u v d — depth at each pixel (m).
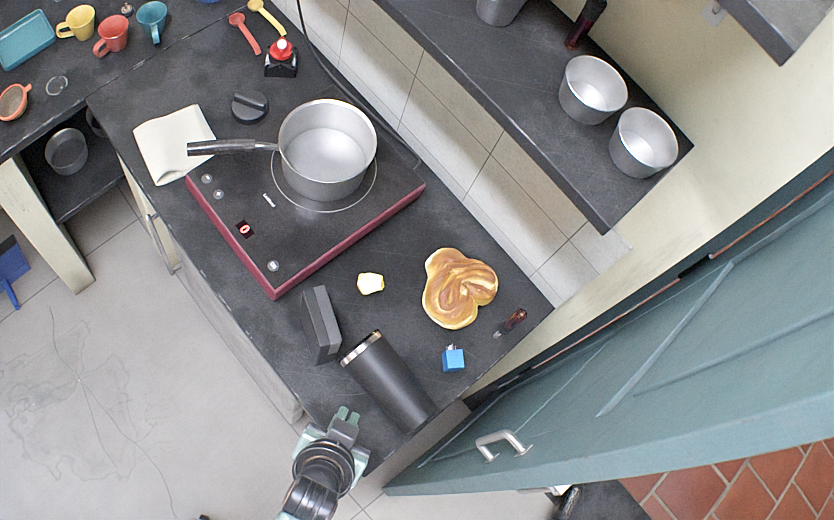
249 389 1.865
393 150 1.198
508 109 0.687
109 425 1.723
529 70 0.717
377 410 1.071
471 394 1.999
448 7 0.731
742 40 0.587
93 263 1.899
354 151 1.174
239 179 1.112
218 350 1.889
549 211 1.048
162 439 1.747
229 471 1.757
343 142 1.177
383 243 1.190
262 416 1.842
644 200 0.867
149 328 1.865
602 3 0.665
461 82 0.708
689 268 1.037
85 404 1.728
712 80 0.653
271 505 1.744
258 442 1.809
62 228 1.679
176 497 1.690
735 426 0.374
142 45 1.253
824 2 0.394
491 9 0.706
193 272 1.444
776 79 0.579
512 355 1.507
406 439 1.061
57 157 1.561
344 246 1.129
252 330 1.079
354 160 1.167
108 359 1.798
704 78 0.661
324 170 1.147
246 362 1.690
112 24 1.213
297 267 1.073
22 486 1.574
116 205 1.989
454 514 1.841
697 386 0.502
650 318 0.988
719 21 0.593
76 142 1.590
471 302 1.129
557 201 1.015
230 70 1.269
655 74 0.718
